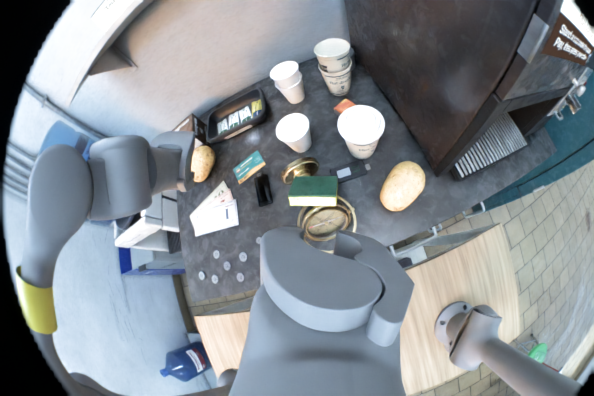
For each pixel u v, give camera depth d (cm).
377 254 10.2
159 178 16.9
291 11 36.4
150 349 76.0
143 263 74.0
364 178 40.8
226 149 50.9
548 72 7.8
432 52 19.6
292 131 44.1
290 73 44.3
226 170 48.9
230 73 49.2
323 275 7.6
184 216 48.7
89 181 7.0
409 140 40.9
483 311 22.2
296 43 47.4
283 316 6.3
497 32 8.2
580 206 75.6
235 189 46.7
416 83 28.2
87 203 6.8
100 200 8.6
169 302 119.7
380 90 45.8
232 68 47.8
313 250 10.0
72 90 10.2
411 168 32.1
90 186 7.1
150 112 45.6
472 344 19.5
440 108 25.3
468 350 19.5
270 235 11.5
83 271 51.7
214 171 49.9
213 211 46.3
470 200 34.8
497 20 7.1
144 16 17.6
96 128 33.8
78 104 20.9
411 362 30.9
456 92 19.8
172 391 66.1
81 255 54.1
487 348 16.0
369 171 41.0
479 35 10.6
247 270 40.9
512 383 7.2
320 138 45.3
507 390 55.0
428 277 35.6
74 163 5.4
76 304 35.1
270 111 51.0
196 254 44.8
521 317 79.0
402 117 40.6
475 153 32.6
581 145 19.3
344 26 45.1
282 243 10.3
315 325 5.7
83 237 60.0
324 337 5.5
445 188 36.7
